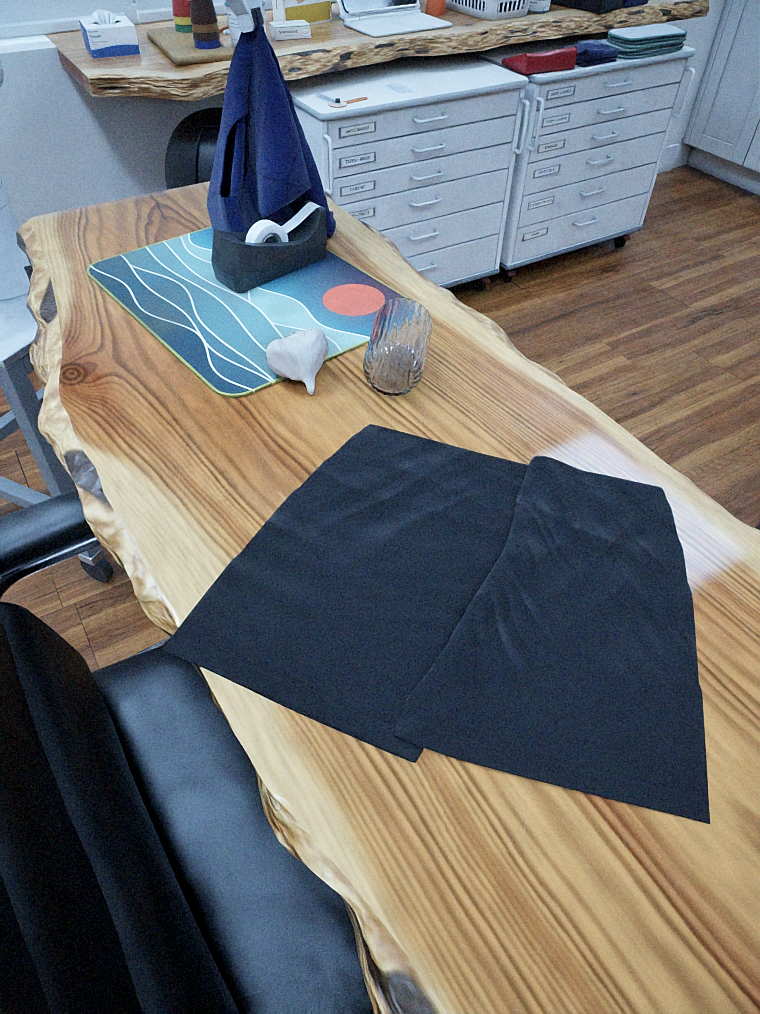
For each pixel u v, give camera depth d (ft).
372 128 5.965
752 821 1.446
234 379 2.480
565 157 7.266
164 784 2.316
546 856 1.393
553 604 1.817
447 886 1.352
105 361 2.566
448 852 1.395
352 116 5.767
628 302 7.874
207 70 5.396
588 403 2.432
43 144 6.211
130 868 1.686
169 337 2.663
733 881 1.365
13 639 2.081
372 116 5.898
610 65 6.779
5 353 3.651
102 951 1.350
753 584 1.882
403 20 6.549
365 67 6.587
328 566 1.893
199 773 2.335
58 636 2.308
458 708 1.588
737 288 8.136
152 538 1.966
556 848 1.403
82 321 2.755
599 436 2.307
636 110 7.378
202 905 2.080
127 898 1.615
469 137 6.513
